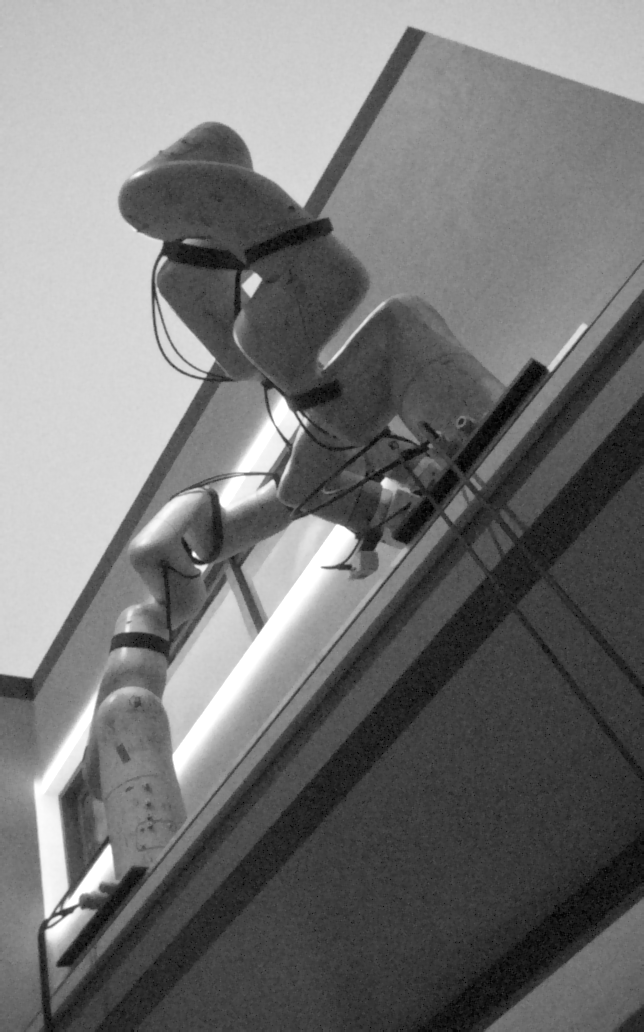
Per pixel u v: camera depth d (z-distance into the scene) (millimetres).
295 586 2192
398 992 1175
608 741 913
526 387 596
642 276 532
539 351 1708
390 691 618
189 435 3008
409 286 2147
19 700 3515
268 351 831
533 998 1325
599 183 1701
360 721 632
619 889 1128
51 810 3158
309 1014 1105
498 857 1004
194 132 873
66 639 3444
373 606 644
